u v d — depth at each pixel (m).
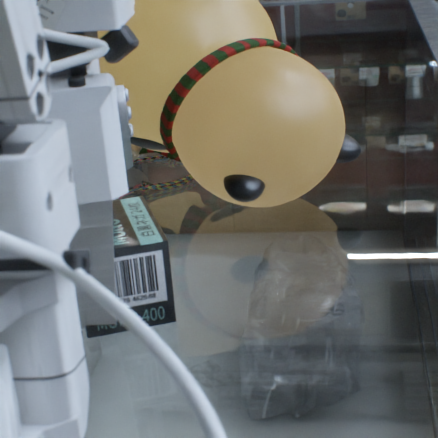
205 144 0.432
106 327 0.350
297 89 0.431
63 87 0.297
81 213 0.307
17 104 0.201
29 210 0.205
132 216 0.370
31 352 0.232
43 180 0.206
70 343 0.238
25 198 0.203
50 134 0.217
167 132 0.453
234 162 0.428
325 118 0.437
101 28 0.299
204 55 0.453
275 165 0.428
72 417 0.242
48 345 0.231
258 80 0.429
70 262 0.202
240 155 0.425
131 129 0.350
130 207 0.379
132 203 0.384
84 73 0.310
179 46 0.453
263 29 0.481
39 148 0.207
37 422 0.240
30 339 0.230
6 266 0.204
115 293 0.346
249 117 0.423
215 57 0.442
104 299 0.195
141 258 0.343
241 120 0.423
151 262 0.345
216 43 0.456
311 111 0.431
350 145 0.461
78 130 0.294
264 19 0.488
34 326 0.229
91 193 0.303
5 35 0.191
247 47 0.447
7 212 0.204
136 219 0.366
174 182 0.506
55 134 0.217
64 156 0.223
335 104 0.446
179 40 0.453
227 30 0.461
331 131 0.441
